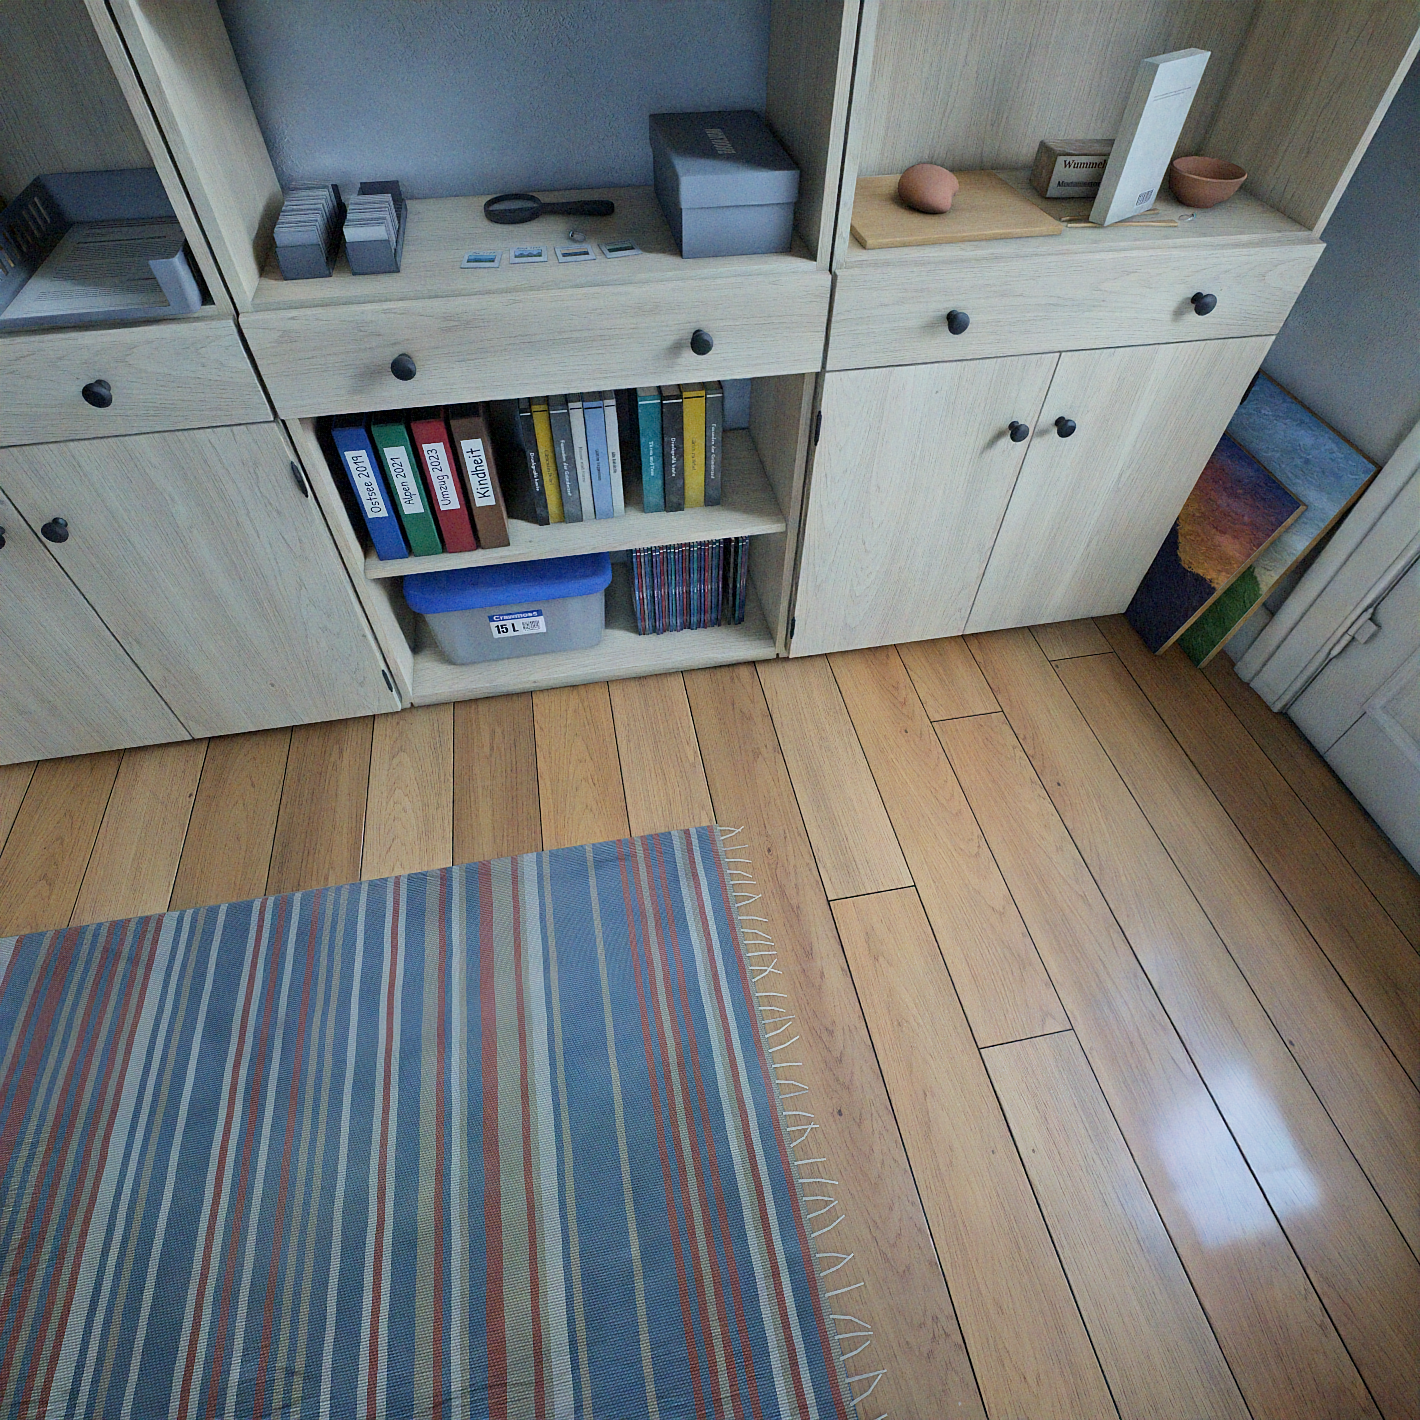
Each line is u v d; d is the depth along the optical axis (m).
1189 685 1.724
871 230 1.137
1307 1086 1.210
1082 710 1.676
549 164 1.239
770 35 1.151
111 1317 1.009
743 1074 1.208
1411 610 1.380
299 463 1.173
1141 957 1.337
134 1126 1.150
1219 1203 1.112
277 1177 1.112
